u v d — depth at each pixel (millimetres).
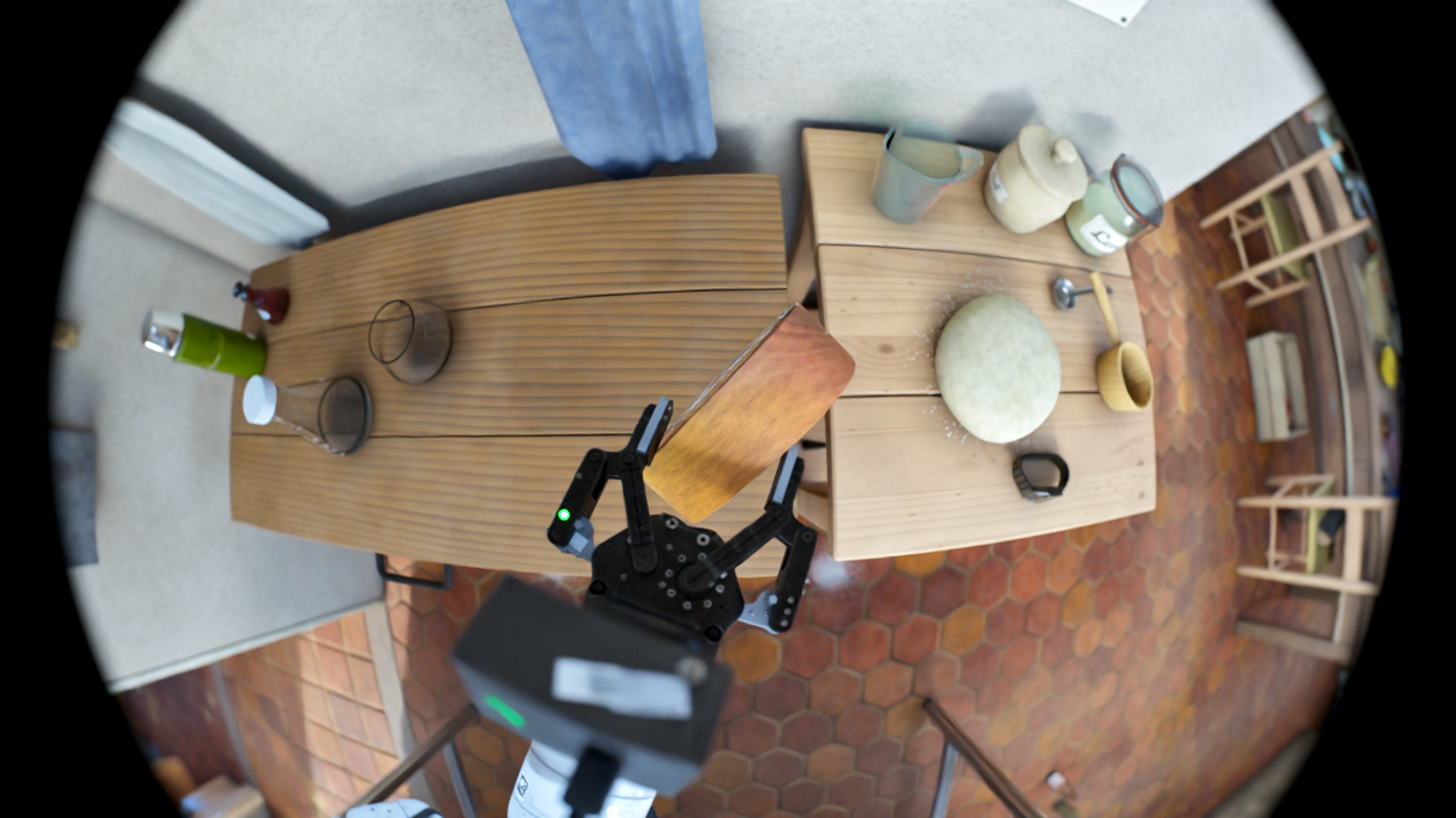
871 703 1222
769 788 1190
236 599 625
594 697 97
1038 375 447
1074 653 1225
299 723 1169
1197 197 1438
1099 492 502
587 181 703
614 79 399
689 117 484
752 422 274
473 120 502
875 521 502
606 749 95
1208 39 225
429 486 504
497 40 372
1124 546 1261
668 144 519
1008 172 462
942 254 535
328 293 534
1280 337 1174
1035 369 447
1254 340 1290
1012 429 458
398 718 1193
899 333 523
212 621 532
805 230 738
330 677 1206
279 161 431
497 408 514
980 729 1200
